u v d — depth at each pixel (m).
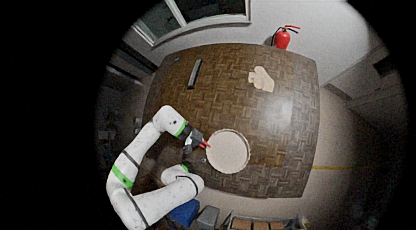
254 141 0.609
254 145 0.608
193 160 0.603
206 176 0.599
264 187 0.597
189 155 0.604
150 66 1.293
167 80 0.628
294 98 0.621
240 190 0.596
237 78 0.624
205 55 0.635
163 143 0.606
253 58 0.632
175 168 0.446
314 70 0.632
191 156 0.604
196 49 0.640
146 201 0.095
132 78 1.407
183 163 0.554
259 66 0.628
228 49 0.637
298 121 0.615
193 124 0.612
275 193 0.595
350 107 1.377
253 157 0.605
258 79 0.608
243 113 0.615
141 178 1.061
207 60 0.632
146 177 1.232
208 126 0.612
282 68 0.629
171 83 0.626
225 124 0.612
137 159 0.175
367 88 0.699
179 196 0.239
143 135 0.233
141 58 0.798
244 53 0.634
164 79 0.629
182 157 0.603
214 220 1.060
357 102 1.139
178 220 0.842
